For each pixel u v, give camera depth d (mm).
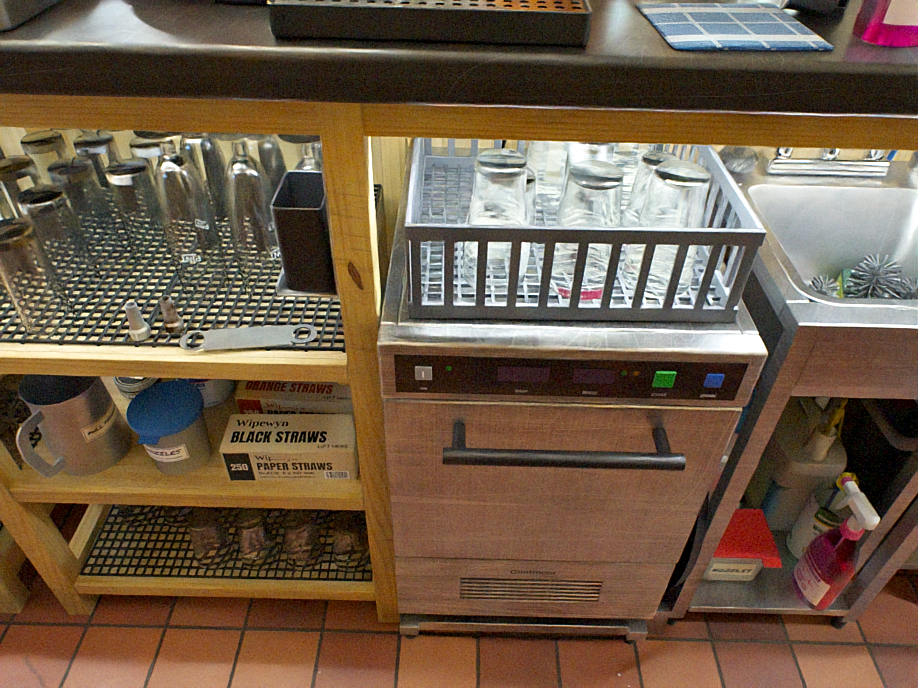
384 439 982
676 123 672
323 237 774
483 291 801
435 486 971
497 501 992
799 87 611
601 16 691
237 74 611
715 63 601
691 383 825
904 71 602
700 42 624
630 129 677
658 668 1285
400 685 1252
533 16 598
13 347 904
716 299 860
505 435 897
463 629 1279
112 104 668
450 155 1112
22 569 1411
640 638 1271
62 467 1072
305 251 784
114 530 1351
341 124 673
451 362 808
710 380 817
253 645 1302
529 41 612
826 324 833
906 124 669
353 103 659
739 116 667
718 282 867
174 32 625
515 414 870
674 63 601
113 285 1012
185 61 605
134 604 1359
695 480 953
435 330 812
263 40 613
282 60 603
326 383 1170
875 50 628
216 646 1299
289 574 1295
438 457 929
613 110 665
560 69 604
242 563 1302
